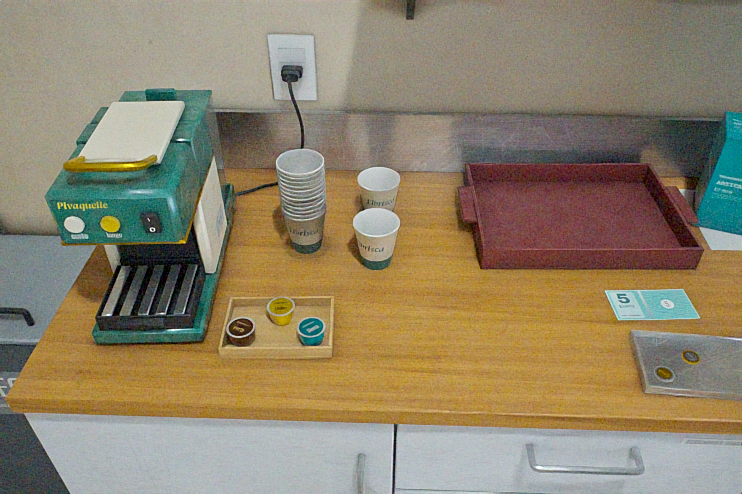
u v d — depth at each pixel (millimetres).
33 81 1136
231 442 864
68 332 887
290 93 1043
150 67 1111
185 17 1053
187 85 1131
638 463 820
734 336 884
